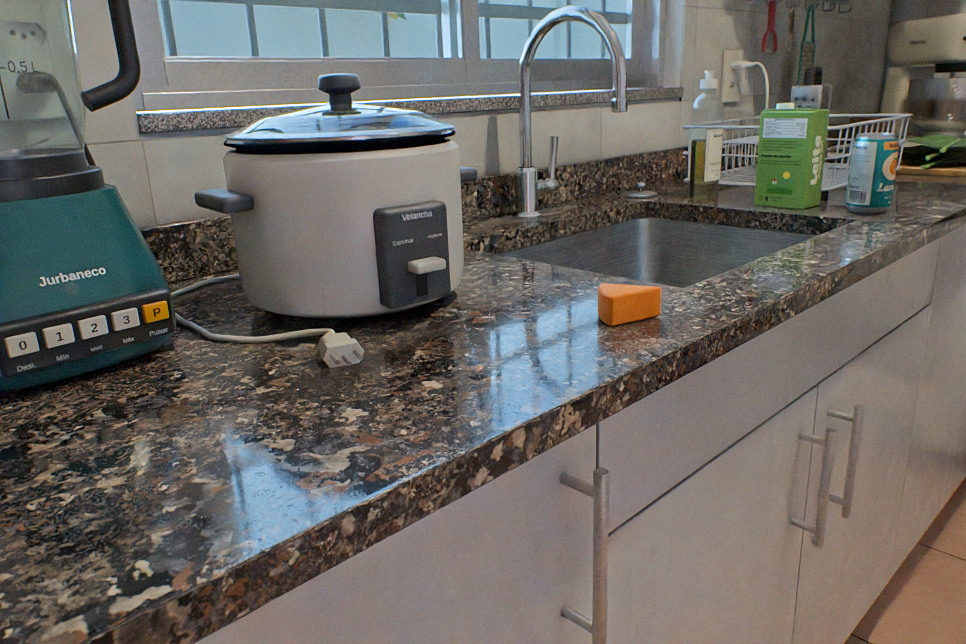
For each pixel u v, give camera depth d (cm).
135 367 61.6
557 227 121.3
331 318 69.3
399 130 65.9
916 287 119.9
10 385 55.6
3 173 56.1
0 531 38.6
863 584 131.4
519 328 67.7
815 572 110.4
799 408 93.1
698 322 67.5
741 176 149.8
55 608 32.6
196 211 92.7
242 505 40.1
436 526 49.5
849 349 102.4
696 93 169.8
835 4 210.4
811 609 112.4
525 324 68.8
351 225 65.4
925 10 237.9
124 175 85.9
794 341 87.8
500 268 90.6
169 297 61.9
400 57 117.2
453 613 52.5
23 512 40.3
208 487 42.1
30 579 34.6
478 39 127.4
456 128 120.4
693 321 67.8
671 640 79.1
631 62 164.5
